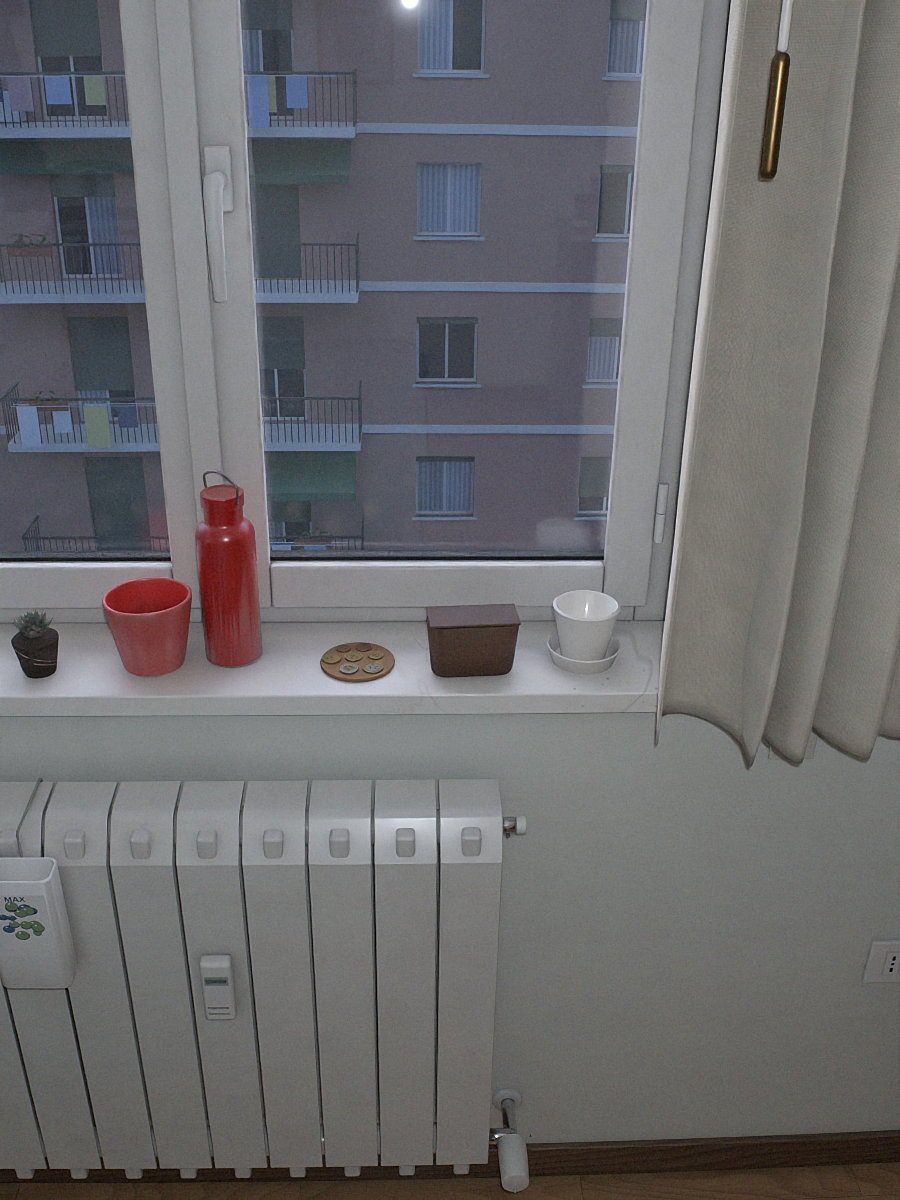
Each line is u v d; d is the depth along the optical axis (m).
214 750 1.473
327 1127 1.629
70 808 1.416
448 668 1.454
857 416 1.087
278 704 1.429
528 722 1.471
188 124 1.265
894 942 1.659
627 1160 1.849
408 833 1.411
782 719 1.266
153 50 1.239
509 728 1.474
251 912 1.443
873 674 1.226
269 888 1.426
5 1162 1.643
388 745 1.479
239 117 1.274
